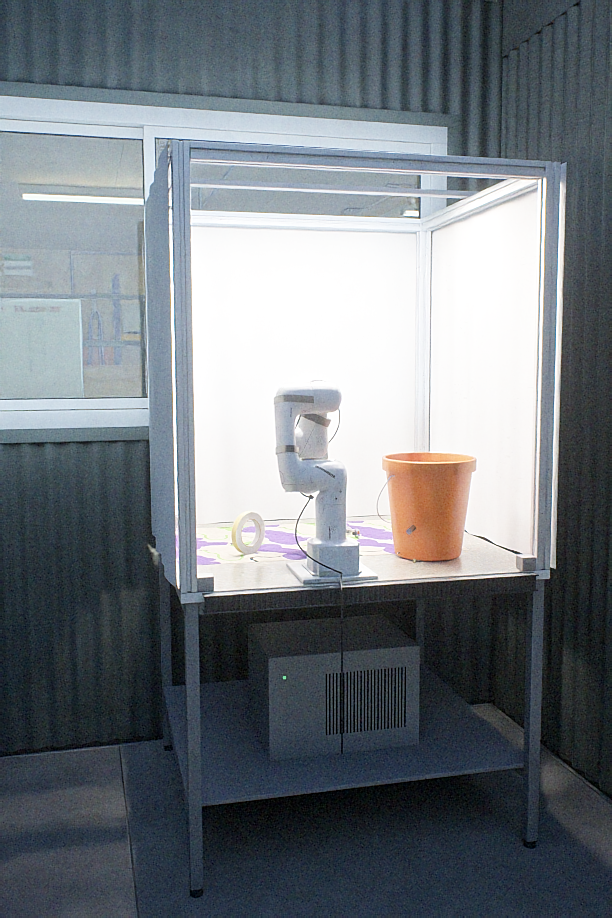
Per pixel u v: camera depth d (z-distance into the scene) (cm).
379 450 307.7
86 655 294.7
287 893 215.1
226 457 295.9
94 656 295.7
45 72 273.3
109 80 277.2
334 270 298.2
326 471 216.4
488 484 264.8
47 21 272.2
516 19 299.0
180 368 198.5
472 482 272.6
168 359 205.9
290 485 214.8
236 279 290.0
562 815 251.9
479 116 309.8
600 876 221.7
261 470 299.3
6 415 278.9
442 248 292.0
